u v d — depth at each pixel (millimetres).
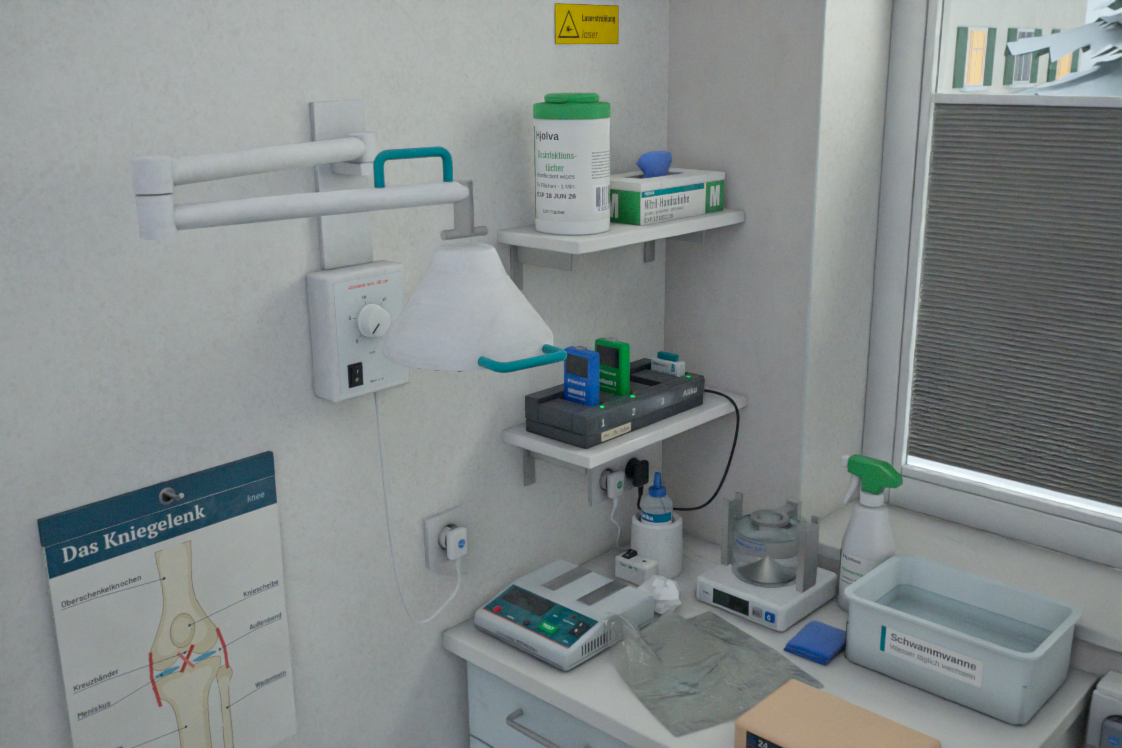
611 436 1716
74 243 1222
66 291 1225
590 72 1775
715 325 1961
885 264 1942
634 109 1870
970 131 1807
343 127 1437
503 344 1283
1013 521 1879
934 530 1927
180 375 1344
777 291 1858
